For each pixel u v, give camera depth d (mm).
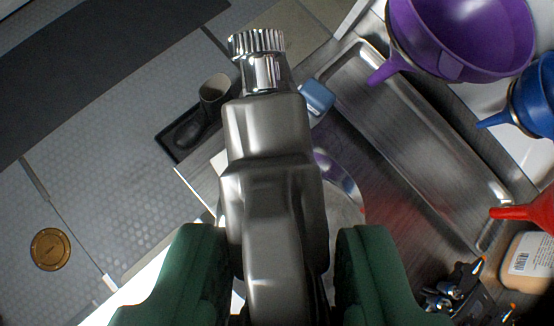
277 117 69
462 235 393
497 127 390
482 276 400
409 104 462
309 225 59
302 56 1557
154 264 424
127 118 1332
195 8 1550
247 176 58
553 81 271
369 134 418
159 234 1209
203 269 55
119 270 1143
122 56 1413
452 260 402
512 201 420
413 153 439
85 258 1135
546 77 274
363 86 460
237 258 62
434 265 396
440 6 311
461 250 408
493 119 318
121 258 1158
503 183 439
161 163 1296
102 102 1336
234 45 72
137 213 1220
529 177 391
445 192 427
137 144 1305
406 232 405
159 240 1202
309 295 59
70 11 1443
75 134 1276
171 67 1436
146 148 1305
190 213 1252
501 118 306
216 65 1473
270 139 69
